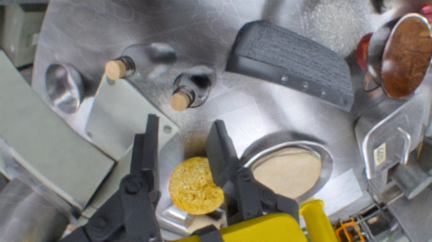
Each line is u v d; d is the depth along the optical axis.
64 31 0.091
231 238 0.051
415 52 0.138
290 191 0.351
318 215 0.492
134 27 0.128
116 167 0.139
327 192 0.514
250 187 0.080
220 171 0.088
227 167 0.084
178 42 0.154
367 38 0.167
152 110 0.192
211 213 0.397
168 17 0.133
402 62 0.162
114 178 0.131
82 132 0.191
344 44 0.179
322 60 0.132
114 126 0.193
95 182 0.097
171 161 0.266
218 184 0.097
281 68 0.118
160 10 0.125
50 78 0.105
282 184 0.327
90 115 0.170
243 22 0.153
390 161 0.271
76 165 0.085
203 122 0.228
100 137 0.198
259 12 0.147
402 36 0.138
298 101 0.228
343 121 0.263
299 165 0.294
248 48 0.109
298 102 0.229
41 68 0.100
